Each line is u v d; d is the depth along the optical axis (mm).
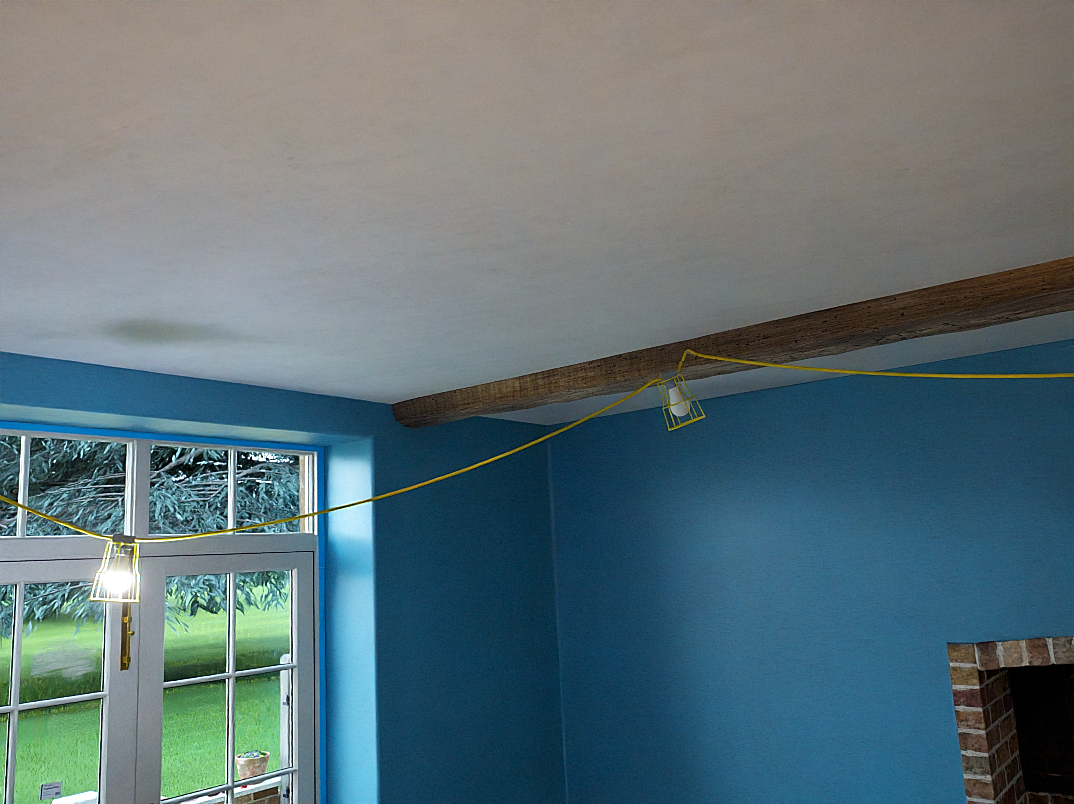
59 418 3188
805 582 4083
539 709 4713
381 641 3944
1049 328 3308
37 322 2580
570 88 1432
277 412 3691
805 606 4071
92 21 1198
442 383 3765
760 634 4192
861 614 3910
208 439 3810
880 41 1342
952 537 3711
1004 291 2557
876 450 3944
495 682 4479
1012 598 3548
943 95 1516
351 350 3106
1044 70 1450
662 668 4499
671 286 2540
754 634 4211
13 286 2255
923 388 3846
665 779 4423
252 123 1493
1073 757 3810
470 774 4249
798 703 4044
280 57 1305
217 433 3716
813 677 4014
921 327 2771
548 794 4669
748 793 4148
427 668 4134
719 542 4374
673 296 2641
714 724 4290
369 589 3978
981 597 3619
